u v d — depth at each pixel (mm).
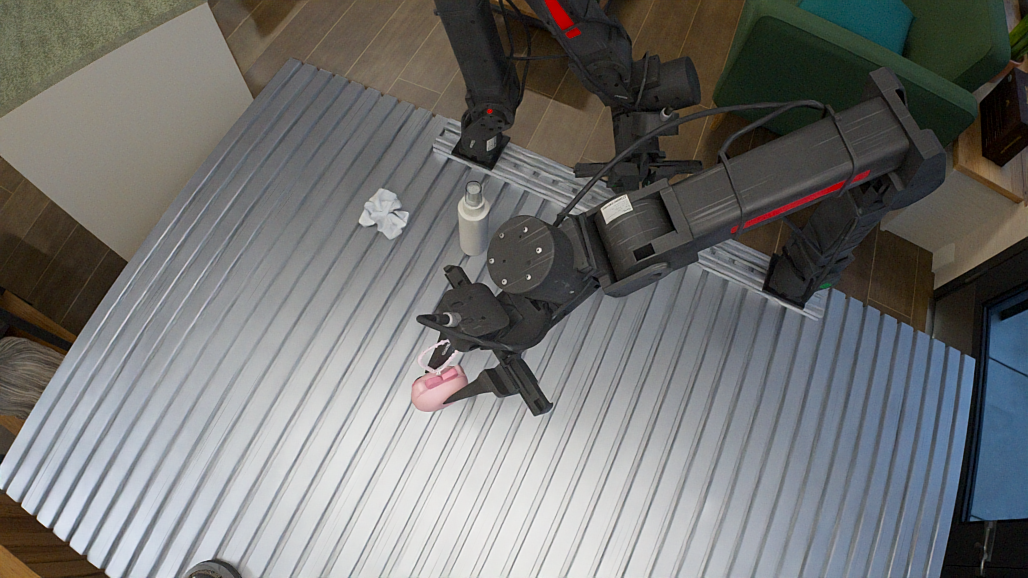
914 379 785
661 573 665
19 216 1743
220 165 855
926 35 1706
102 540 626
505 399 738
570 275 439
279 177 843
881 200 476
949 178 1602
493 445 714
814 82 1617
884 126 389
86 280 1674
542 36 2185
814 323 809
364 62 2077
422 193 847
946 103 1453
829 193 425
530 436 722
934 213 1769
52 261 1689
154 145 1294
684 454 724
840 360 789
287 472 683
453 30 618
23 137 1022
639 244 435
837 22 1609
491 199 851
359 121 895
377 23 2161
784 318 809
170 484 663
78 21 1026
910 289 1865
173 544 635
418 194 846
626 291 471
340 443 701
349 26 2147
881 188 452
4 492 1396
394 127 890
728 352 785
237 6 2168
